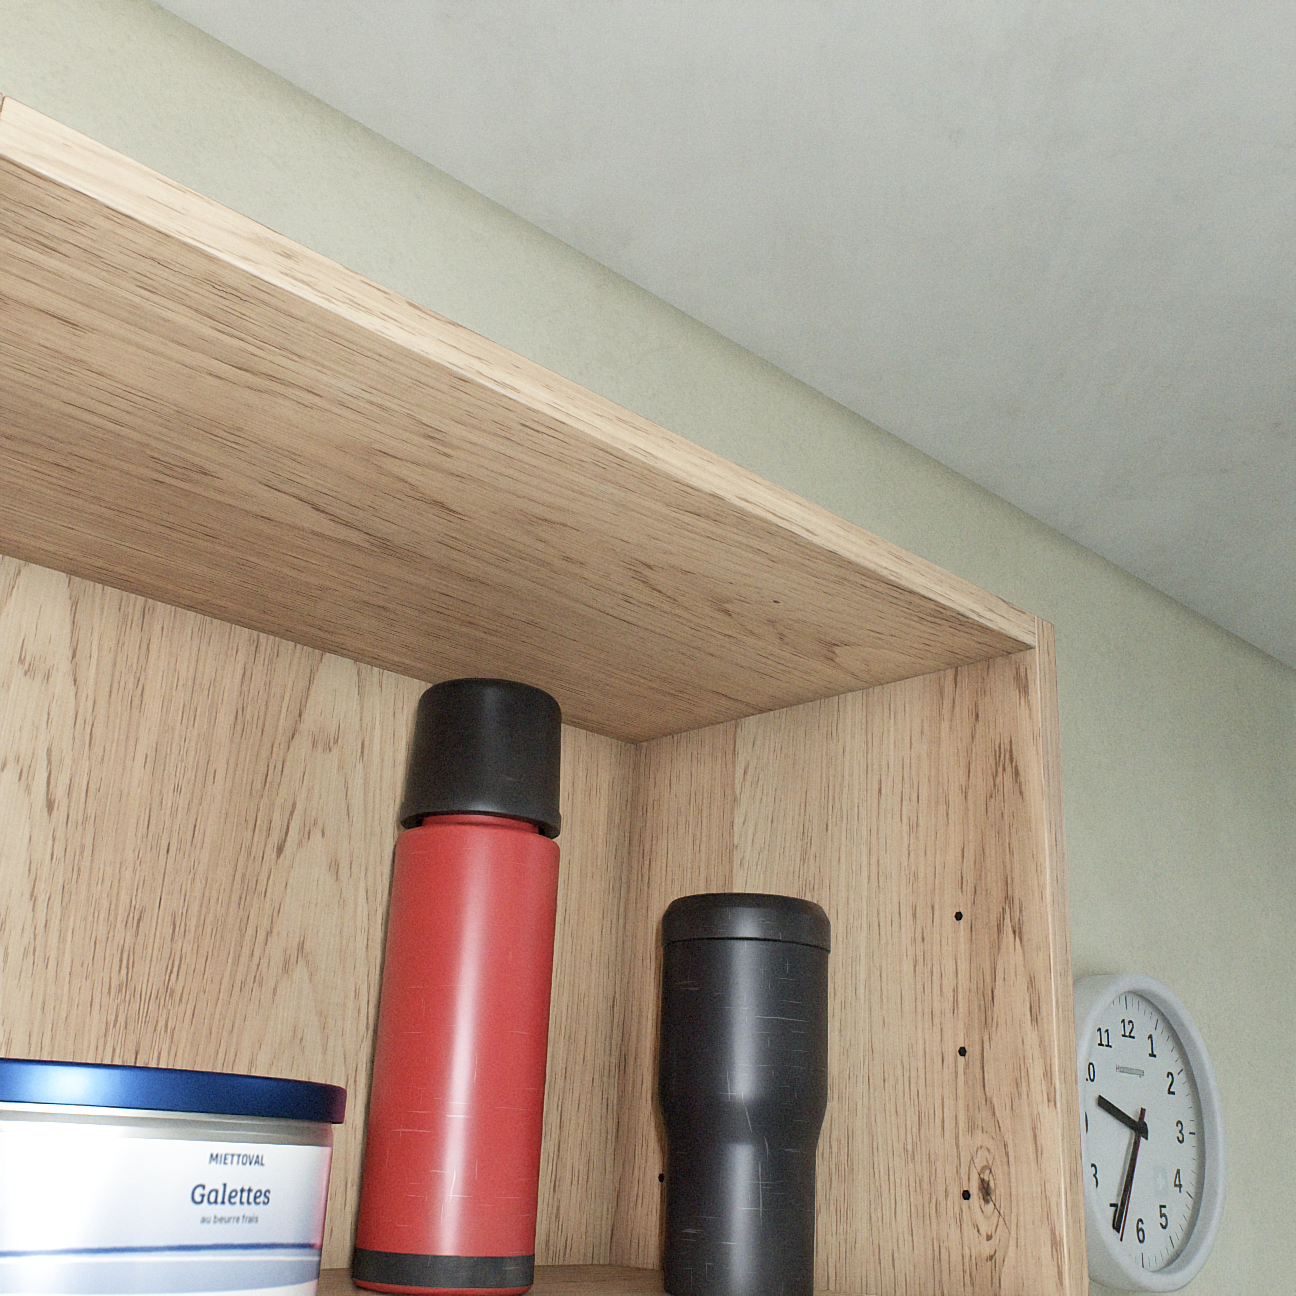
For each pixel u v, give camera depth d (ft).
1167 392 3.870
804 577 2.124
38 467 1.886
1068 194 3.111
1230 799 5.205
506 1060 2.034
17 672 2.155
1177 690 5.091
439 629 2.404
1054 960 2.203
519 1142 2.021
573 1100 2.713
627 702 2.741
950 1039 2.290
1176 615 5.213
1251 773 5.377
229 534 2.067
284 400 1.687
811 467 3.845
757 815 2.714
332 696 2.530
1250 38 2.667
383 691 2.607
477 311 3.113
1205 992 4.766
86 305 1.513
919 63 2.764
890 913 2.437
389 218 2.994
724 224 3.263
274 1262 1.476
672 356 3.539
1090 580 4.810
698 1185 2.112
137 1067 1.390
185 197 1.405
